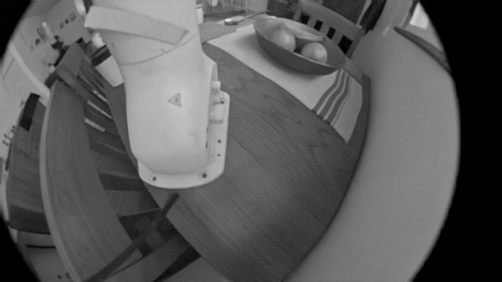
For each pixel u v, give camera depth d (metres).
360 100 0.272
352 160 0.202
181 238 0.201
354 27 0.340
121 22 0.062
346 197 0.185
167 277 0.558
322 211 0.168
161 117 0.136
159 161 0.151
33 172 0.344
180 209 0.177
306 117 0.243
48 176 0.058
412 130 0.080
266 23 0.321
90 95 0.342
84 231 0.065
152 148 0.143
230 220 0.171
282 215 0.171
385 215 0.074
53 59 1.314
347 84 0.298
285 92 0.270
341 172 0.194
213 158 0.201
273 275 0.130
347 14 1.392
